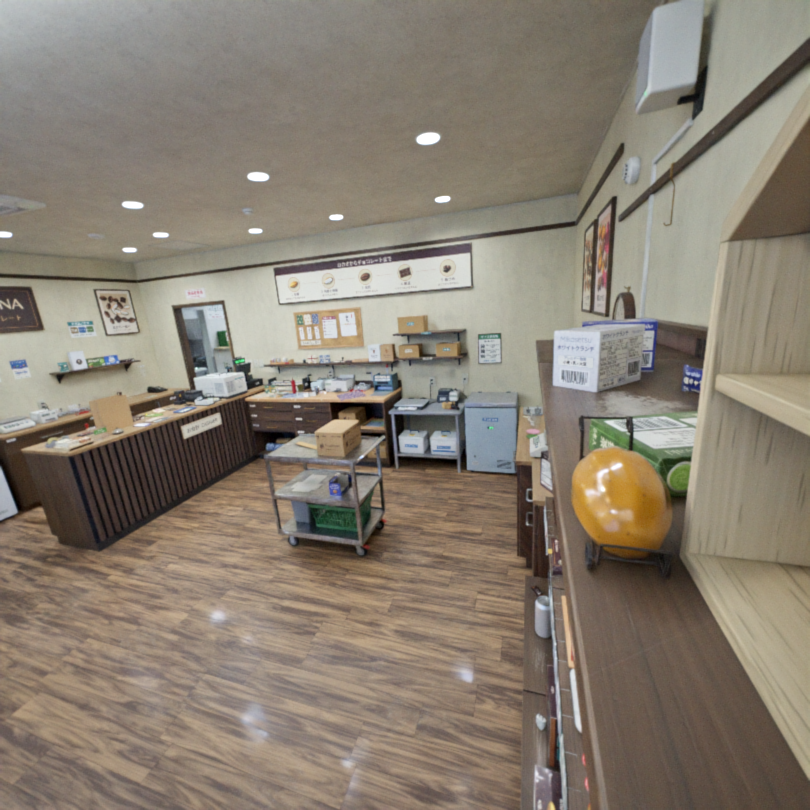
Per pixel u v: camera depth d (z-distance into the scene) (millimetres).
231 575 2722
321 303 4707
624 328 669
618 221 1844
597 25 1356
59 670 2058
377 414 4840
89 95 1534
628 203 1721
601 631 193
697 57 933
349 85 1601
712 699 157
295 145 2123
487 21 1296
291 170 2481
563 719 809
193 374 5776
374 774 1490
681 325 1024
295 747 1604
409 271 4248
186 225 3652
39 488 3166
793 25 644
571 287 3799
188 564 2884
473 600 2324
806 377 181
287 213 3502
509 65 1548
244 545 3073
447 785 1439
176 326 5523
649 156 1422
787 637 172
